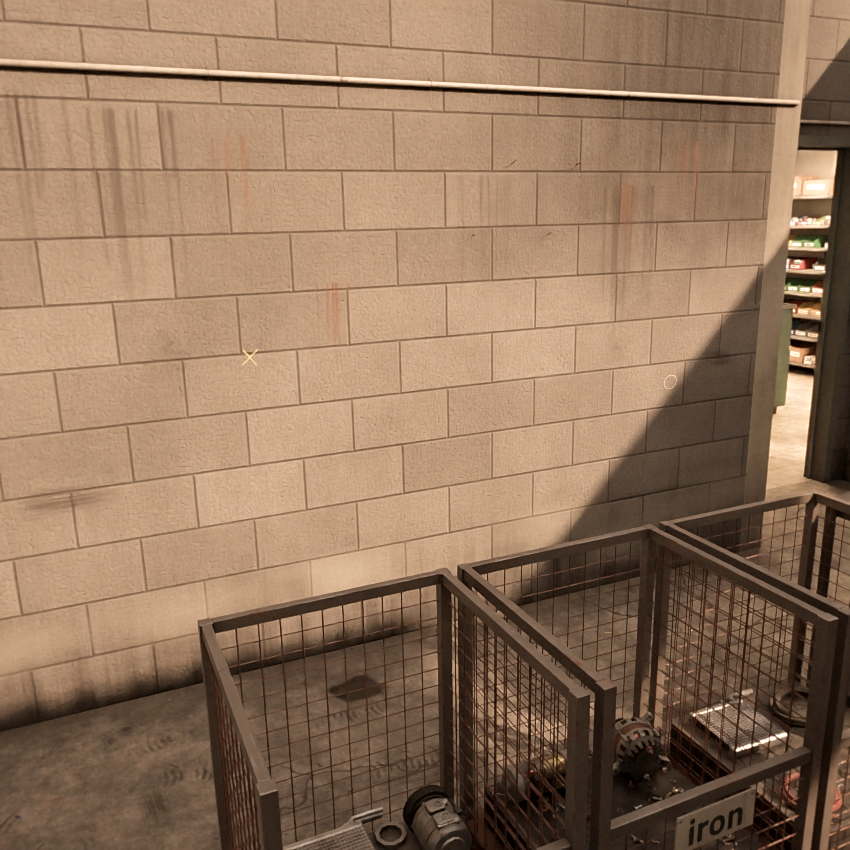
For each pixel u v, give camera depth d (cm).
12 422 259.6
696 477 390.1
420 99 291.5
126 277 264.0
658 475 379.6
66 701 287.2
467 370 324.5
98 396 268.7
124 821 236.8
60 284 256.4
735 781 171.5
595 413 356.1
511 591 358.9
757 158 361.8
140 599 290.0
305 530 310.8
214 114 264.0
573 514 363.7
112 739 274.6
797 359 849.9
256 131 270.6
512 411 337.8
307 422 301.3
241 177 271.9
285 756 264.0
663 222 348.2
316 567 316.3
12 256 249.2
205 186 267.9
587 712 148.2
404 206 298.1
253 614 180.7
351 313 298.9
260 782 126.4
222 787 186.2
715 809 170.0
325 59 274.7
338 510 314.7
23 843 229.2
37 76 241.3
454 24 290.5
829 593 367.9
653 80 330.2
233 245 275.8
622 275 345.5
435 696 295.3
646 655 234.8
